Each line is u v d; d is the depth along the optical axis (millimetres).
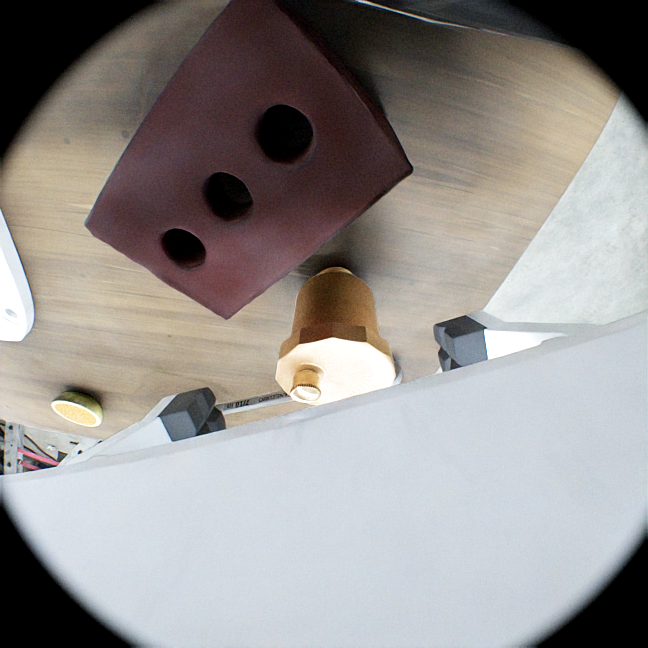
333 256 151
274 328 188
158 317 182
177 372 222
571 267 1244
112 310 177
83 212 132
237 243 88
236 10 51
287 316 181
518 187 125
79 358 211
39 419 288
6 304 159
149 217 82
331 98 63
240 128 67
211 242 88
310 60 58
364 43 91
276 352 205
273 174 74
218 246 89
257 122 67
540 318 1465
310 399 116
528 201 130
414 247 148
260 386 234
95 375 227
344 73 76
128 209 81
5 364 219
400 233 142
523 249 147
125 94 99
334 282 134
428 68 96
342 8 84
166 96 62
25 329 177
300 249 89
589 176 965
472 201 131
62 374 227
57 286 163
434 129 111
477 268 156
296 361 116
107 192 77
